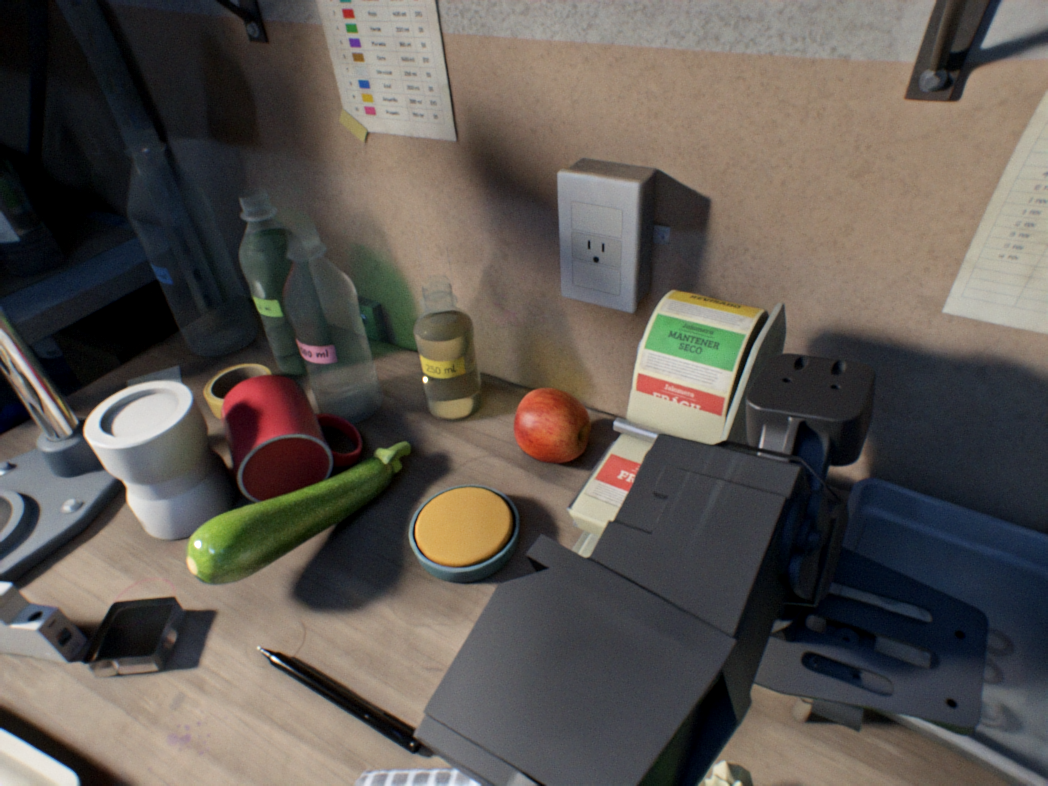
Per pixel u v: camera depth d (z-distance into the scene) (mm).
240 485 587
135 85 812
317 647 512
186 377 790
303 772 443
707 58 469
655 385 450
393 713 469
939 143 428
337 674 494
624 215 525
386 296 796
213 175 834
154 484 565
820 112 452
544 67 534
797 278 525
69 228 937
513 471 639
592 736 160
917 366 516
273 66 681
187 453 564
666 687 162
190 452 567
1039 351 468
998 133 412
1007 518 551
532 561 203
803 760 430
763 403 297
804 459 288
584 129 546
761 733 444
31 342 770
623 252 545
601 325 652
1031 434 503
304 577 562
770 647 279
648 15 473
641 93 506
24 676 513
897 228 468
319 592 549
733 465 202
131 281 847
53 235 922
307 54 649
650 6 469
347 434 688
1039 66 390
